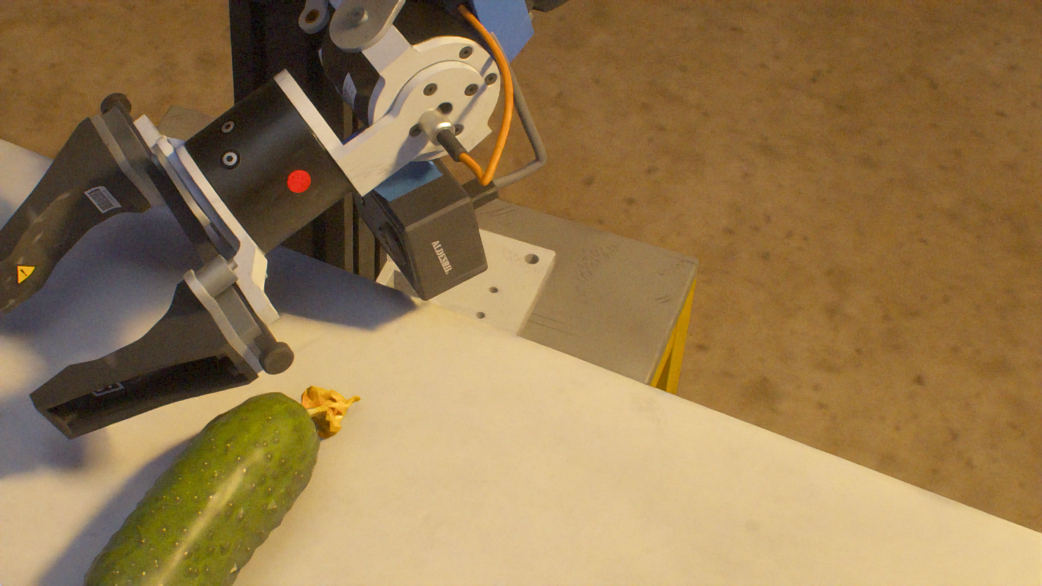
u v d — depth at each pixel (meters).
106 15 2.168
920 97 2.138
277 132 0.831
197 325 0.808
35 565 0.838
